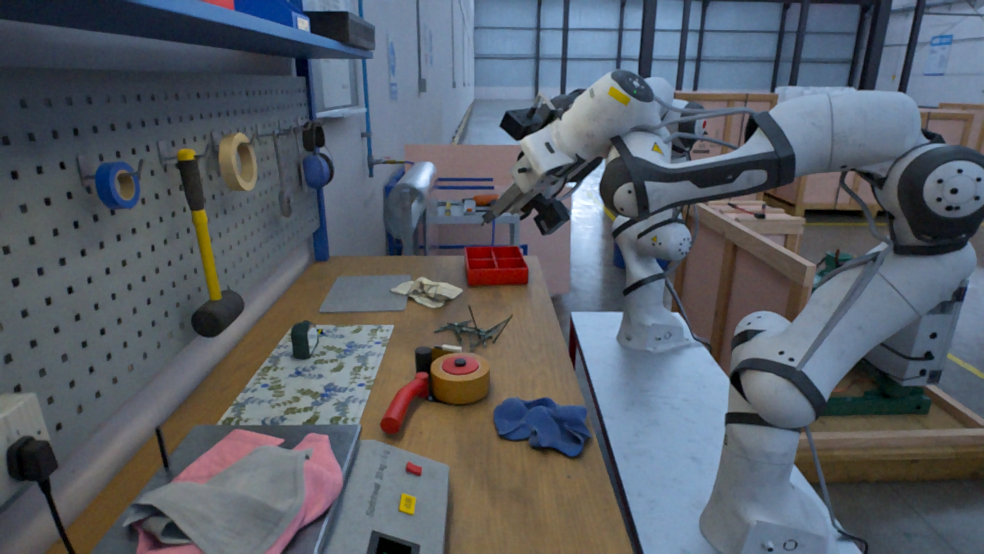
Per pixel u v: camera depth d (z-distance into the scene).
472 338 1.285
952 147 0.660
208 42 0.968
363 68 2.539
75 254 0.701
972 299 3.725
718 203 4.245
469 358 1.068
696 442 1.217
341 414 0.984
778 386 0.751
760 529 0.886
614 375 1.498
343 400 1.028
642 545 0.942
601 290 3.864
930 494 1.925
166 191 0.910
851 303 0.733
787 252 1.835
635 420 1.297
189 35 0.827
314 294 1.548
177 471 0.671
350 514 0.641
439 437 0.924
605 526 0.737
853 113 0.717
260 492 0.610
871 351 2.183
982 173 0.636
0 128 0.587
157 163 0.884
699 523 0.989
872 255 0.764
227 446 0.714
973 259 0.712
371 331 1.317
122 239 0.796
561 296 3.751
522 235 3.598
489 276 1.614
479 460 0.868
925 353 1.974
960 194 0.642
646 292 1.597
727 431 0.908
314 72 1.824
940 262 0.713
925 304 0.733
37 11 0.539
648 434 1.245
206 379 1.099
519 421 0.951
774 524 0.881
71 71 0.692
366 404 1.018
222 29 0.741
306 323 1.185
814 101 0.745
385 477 0.719
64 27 0.692
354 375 1.116
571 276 4.143
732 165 0.744
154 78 0.874
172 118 0.927
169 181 0.919
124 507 0.762
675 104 1.407
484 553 0.694
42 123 0.646
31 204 0.630
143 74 0.845
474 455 0.879
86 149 0.721
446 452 0.886
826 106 0.733
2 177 0.590
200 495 0.590
